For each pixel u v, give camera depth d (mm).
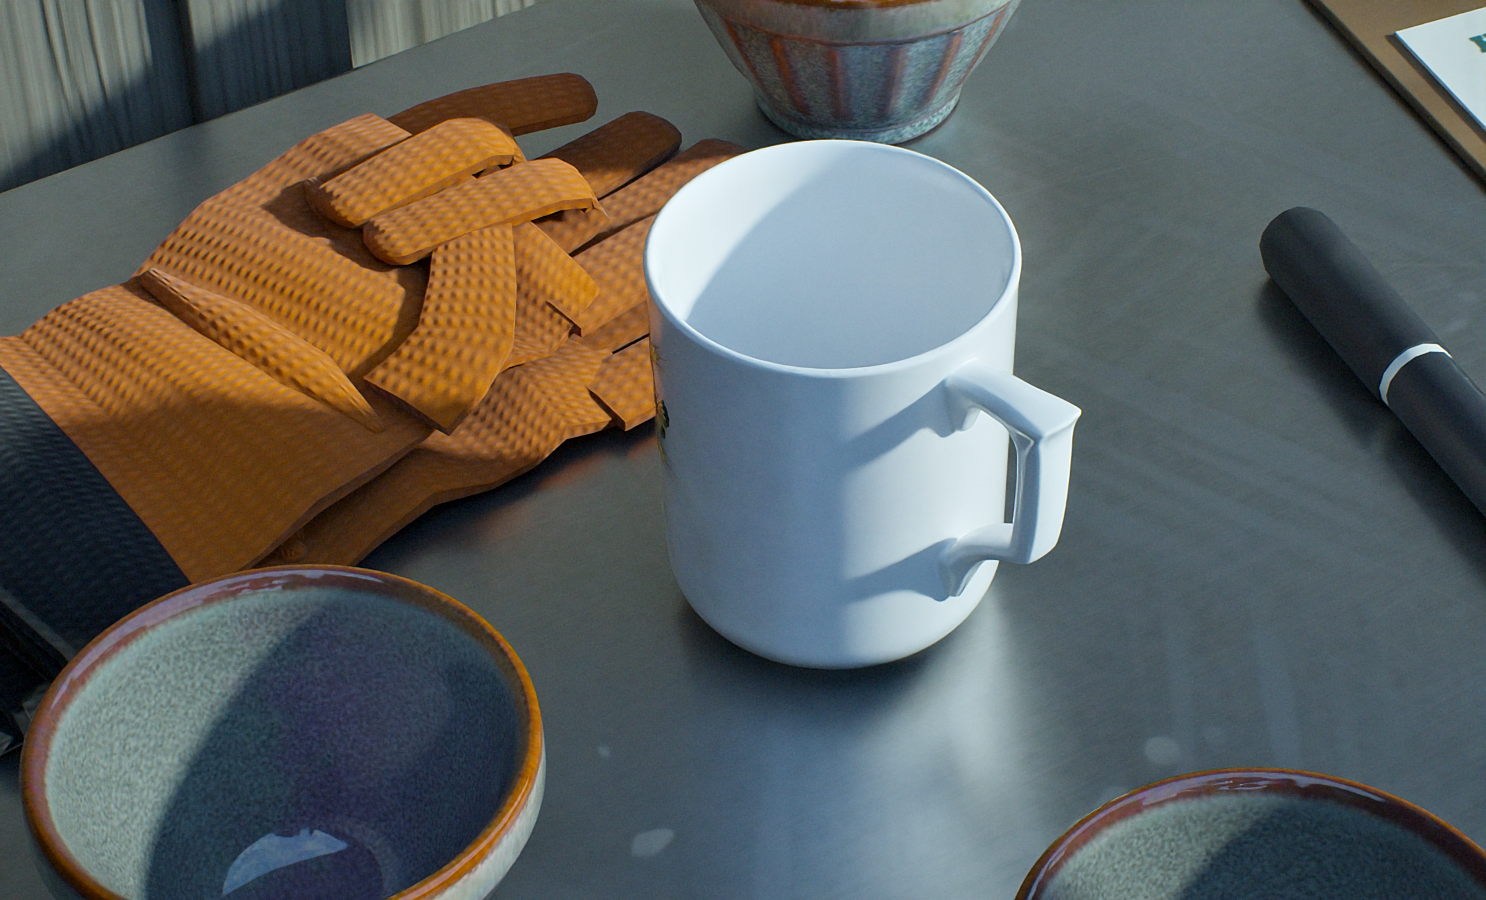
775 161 767
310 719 727
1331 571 799
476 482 816
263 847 730
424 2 984
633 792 754
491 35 952
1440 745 760
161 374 818
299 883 727
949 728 766
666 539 782
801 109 902
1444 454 812
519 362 832
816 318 795
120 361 824
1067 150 912
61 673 699
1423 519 811
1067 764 758
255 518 792
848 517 738
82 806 695
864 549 744
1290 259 857
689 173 898
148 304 845
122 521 786
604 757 762
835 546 743
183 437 808
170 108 959
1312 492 818
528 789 676
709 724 768
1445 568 799
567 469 828
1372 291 841
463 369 819
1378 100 925
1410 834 667
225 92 958
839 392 716
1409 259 878
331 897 725
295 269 847
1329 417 836
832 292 790
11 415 810
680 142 913
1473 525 809
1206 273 875
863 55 873
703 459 742
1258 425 835
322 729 728
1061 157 910
